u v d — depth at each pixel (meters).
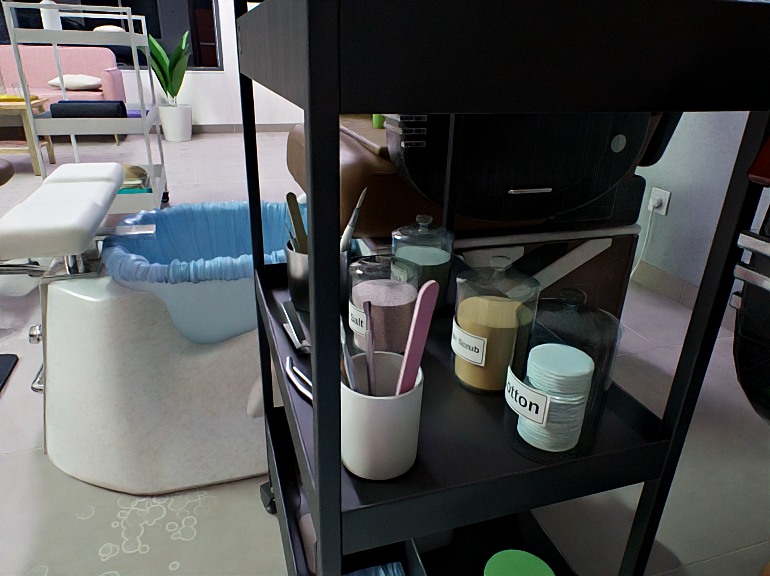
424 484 0.448
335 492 0.369
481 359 0.549
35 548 0.924
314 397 0.342
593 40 0.298
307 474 0.424
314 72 0.260
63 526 0.968
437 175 0.902
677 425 0.455
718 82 0.334
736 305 0.331
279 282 0.827
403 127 0.856
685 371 0.440
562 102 0.307
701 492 1.082
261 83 0.465
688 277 1.873
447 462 0.473
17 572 0.882
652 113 0.989
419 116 0.851
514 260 1.161
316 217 0.289
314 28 0.253
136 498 1.031
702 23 0.314
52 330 1.055
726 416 1.315
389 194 0.993
